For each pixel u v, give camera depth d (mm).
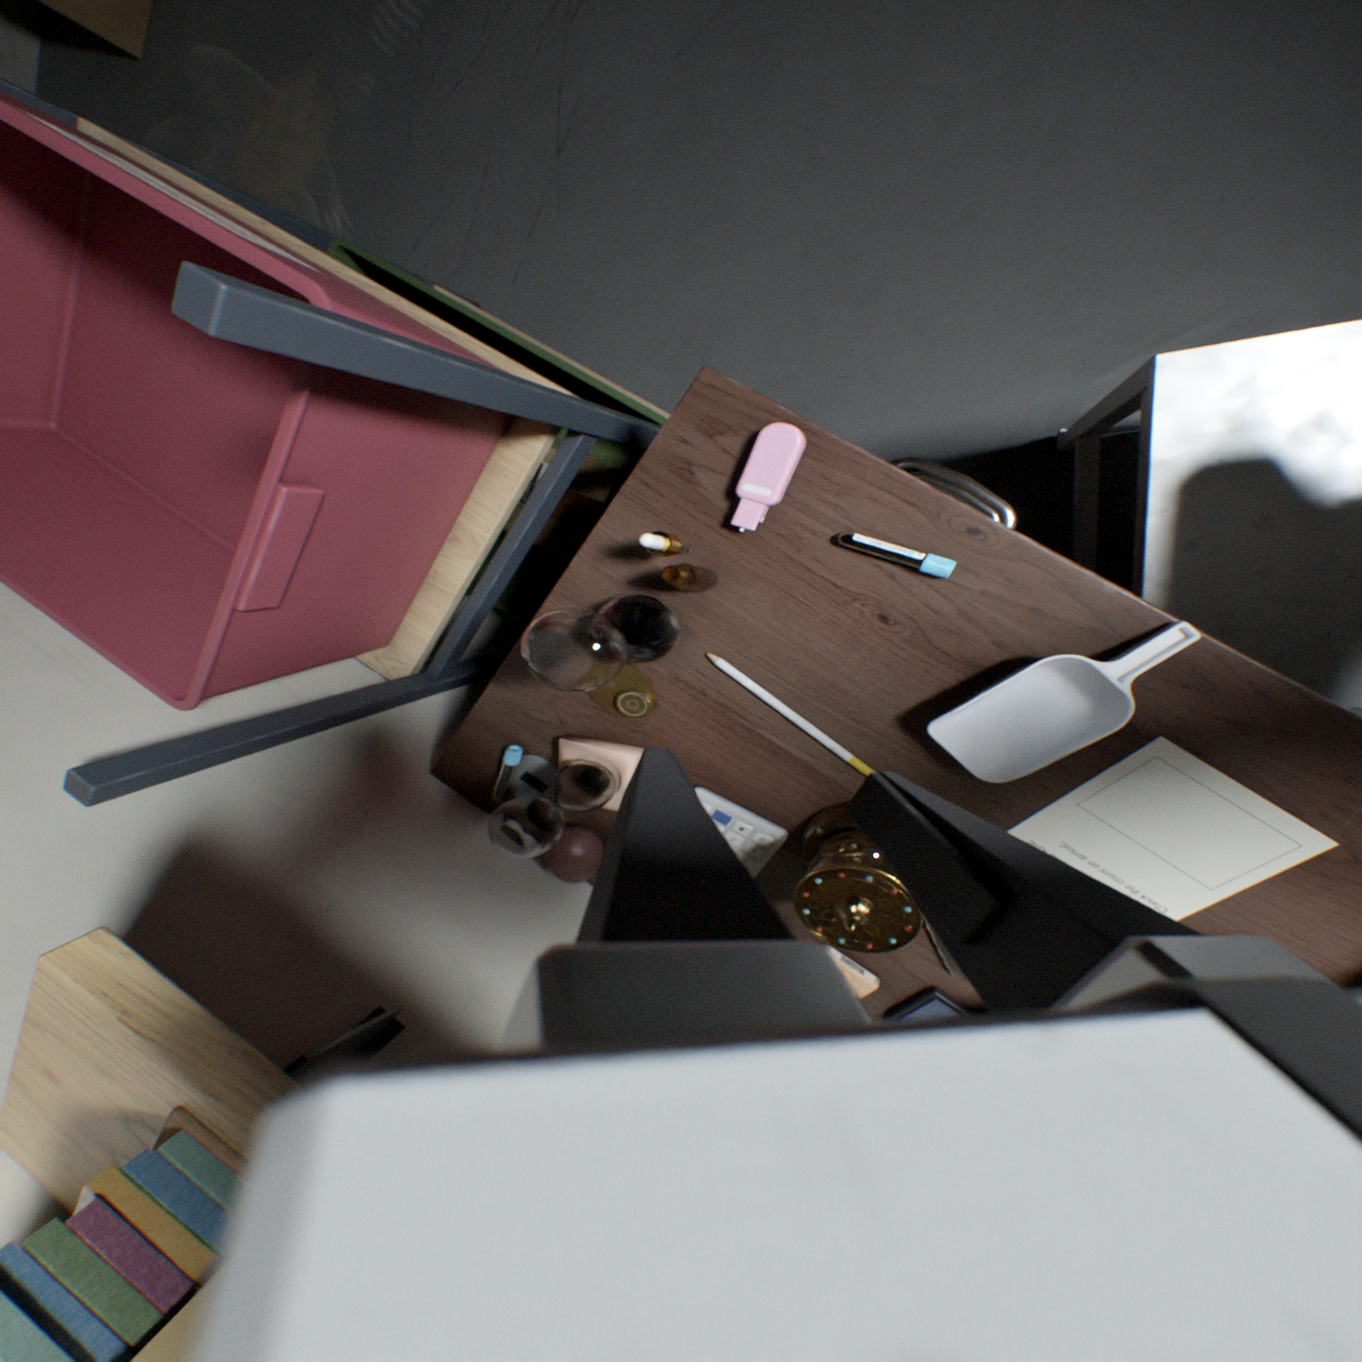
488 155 1206
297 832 589
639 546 550
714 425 496
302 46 1264
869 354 1091
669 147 1097
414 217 1295
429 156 1246
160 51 1376
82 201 720
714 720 579
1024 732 473
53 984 242
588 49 1093
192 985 447
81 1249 198
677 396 1226
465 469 633
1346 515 523
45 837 485
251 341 321
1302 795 437
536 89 1141
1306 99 827
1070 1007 70
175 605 685
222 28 1310
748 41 1012
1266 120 845
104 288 755
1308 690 418
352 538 579
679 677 577
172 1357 186
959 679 492
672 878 60
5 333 758
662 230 1142
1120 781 474
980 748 479
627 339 1224
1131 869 491
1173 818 469
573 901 672
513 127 1175
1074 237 950
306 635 635
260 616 561
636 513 542
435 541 688
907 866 94
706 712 579
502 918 613
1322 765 428
